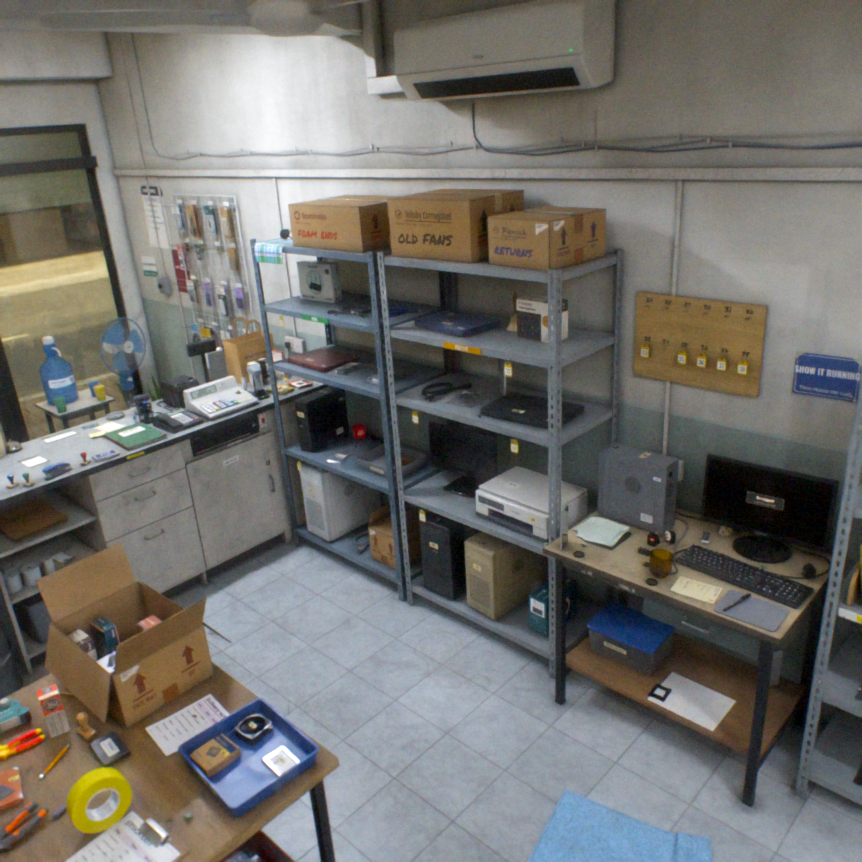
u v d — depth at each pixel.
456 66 3.011
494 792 2.861
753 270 2.694
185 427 4.001
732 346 2.820
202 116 4.652
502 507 3.354
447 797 2.854
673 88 2.683
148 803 1.993
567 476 3.581
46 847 1.889
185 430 3.998
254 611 4.022
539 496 3.324
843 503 2.316
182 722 2.256
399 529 4.000
